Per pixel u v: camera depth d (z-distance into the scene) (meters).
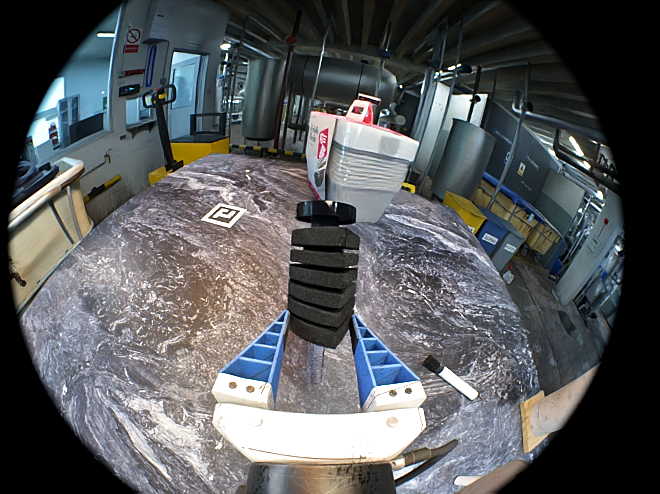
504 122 2.241
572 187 1.455
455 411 0.176
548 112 1.204
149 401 0.130
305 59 2.816
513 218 2.089
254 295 0.316
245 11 1.655
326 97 3.494
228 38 2.408
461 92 3.488
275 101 2.940
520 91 1.433
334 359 0.253
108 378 0.117
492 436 0.110
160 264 0.314
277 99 2.939
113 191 1.437
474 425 0.144
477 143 1.726
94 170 1.044
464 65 1.710
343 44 3.460
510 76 1.270
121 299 0.227
